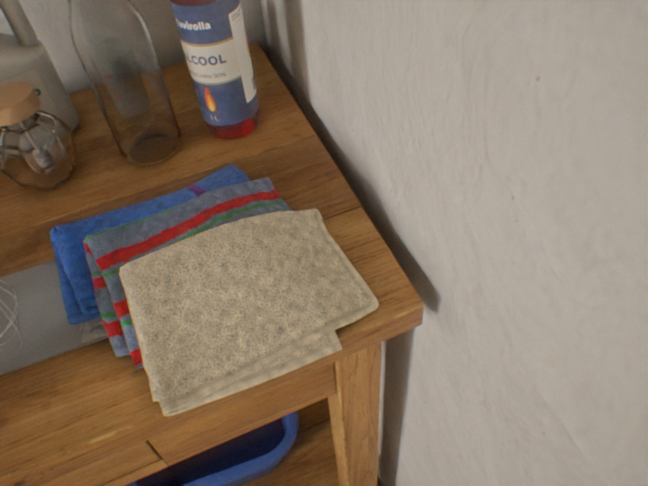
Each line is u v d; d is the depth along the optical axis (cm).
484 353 43.6
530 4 25.8
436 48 35.7
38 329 49.2
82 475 51.1
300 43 68.7
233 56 59.9
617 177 23.9
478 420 49.7
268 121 70.2
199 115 72.7
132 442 43.8
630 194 23.5
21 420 43.3
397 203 52.1
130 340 45.3
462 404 52.5
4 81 62.9
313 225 53.0
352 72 52.9
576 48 23.8
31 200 63.1
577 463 35.0
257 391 46.2
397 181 50.3
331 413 73.9
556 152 27.3
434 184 42.6
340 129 63.0
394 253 57.9
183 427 52.4
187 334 44.8
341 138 63.8
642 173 22.5
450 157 38.5
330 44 56.9
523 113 28.9
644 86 21.1
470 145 35.3
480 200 36.3
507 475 47.1
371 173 57.0
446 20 33.4
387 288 49.2
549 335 33.3
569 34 24.0
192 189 57.4
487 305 40.3
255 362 43.6
